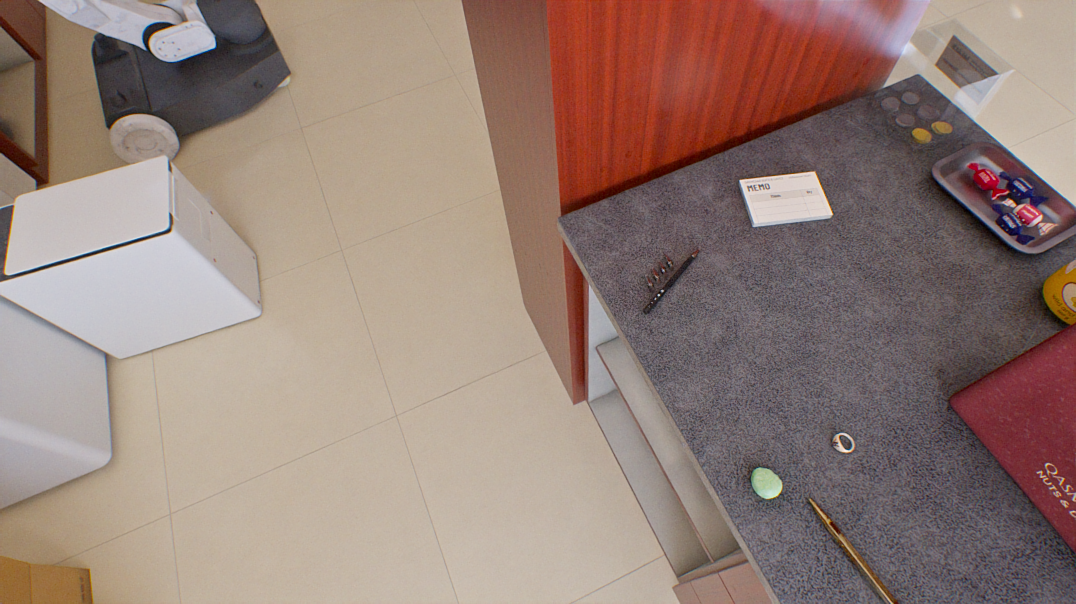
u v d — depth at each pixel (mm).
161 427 1630
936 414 639
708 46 686
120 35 1955
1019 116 2020
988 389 581
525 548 1424
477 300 1777
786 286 728
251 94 2168
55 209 1431
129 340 1673
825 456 624
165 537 1483
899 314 701
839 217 775
